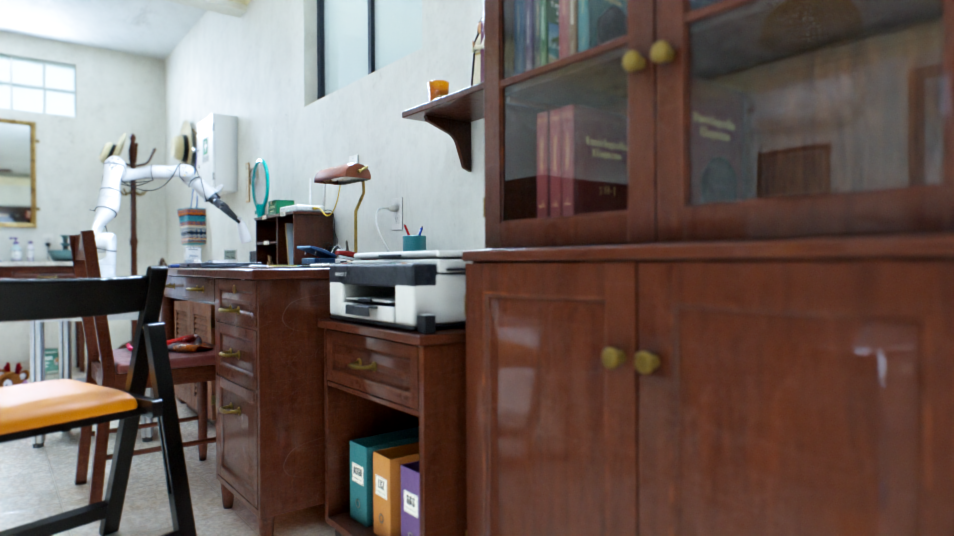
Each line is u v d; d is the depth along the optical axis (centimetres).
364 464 166.7
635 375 99.6
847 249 74.4
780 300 81.3
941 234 73.5
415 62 216.1
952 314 66.8
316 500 178.2
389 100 230.3
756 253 83.2
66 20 433.2
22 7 411.0
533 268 118.0
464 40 194.0
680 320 93.9
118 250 497.1
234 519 191.0
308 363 176.7
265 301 169.2
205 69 422.1
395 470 156.7
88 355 223.4
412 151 218.2
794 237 84.6
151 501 205.9
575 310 110.4
